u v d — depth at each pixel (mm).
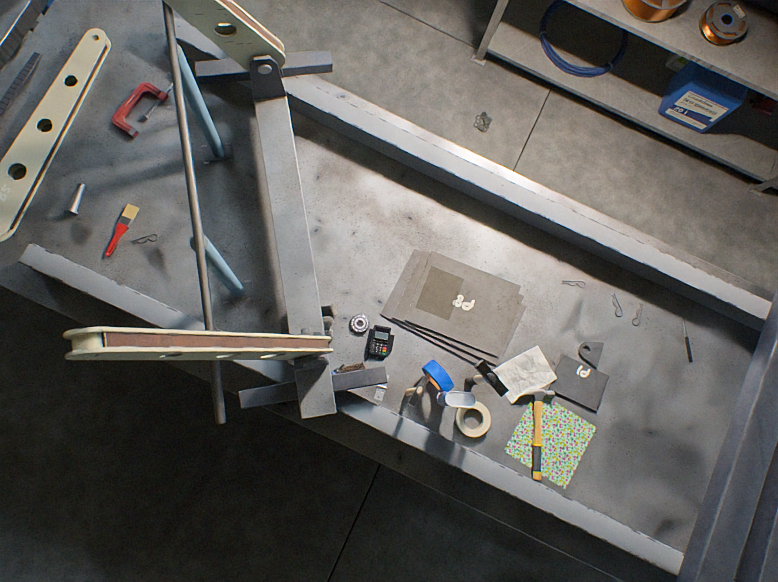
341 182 2384
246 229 2310
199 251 1571
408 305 2298
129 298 2101
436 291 2310
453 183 2380
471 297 2320
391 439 2211
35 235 2230
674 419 2329
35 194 2259
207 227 2297
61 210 2257
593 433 2288
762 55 2867
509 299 2333
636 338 2377
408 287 2311
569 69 3382
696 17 2874
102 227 2259
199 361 2199
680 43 2839
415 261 2342
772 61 2866
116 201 2283
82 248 2237
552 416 2284
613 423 2303
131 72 2385
